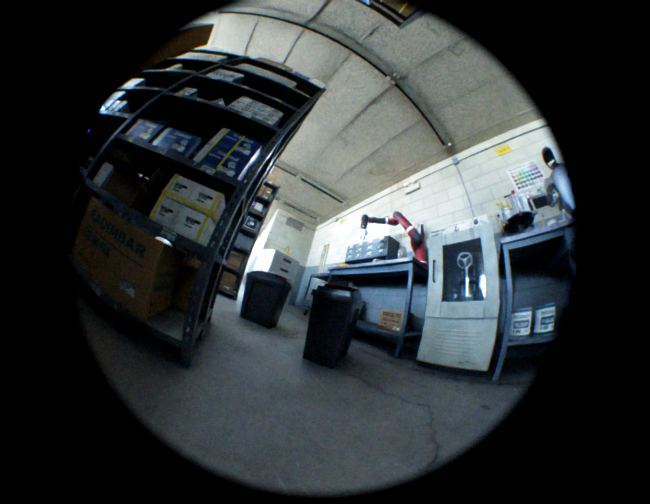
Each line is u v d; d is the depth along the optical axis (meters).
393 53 0.640
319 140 2.135
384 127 1.635
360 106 1.447
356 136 1.915
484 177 1.071
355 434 0.192
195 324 0.346
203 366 0.332
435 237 1.031
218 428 0.115
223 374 0.349
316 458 0.101
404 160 2.029
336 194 3.289
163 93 0.274
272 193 2.930
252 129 0.661
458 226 0.883
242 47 0.658
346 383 0.523
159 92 0.272
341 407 0.332
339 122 1.763
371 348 1.217
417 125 1.409
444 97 0.869
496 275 0.518
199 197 0.431
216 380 0.297
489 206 0.999
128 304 0.216
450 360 0.560
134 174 0.253
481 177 1.111
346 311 0.772
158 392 0.102
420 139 1.581
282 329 1.311
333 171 2.731
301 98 0.872
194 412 0.123
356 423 0.243
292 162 2.717
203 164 0.439
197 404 0.155
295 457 0.098
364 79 1.074
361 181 2.786
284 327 1.412
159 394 0.099
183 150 0.403
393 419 0.242
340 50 0.766
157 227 0.326
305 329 1.578
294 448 0.127
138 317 0.229
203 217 0.433
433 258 0.992
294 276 2.285
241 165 0.560
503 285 0.699
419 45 0.411
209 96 0.602
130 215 0.259
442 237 0.973
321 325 0.795
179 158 0.382
